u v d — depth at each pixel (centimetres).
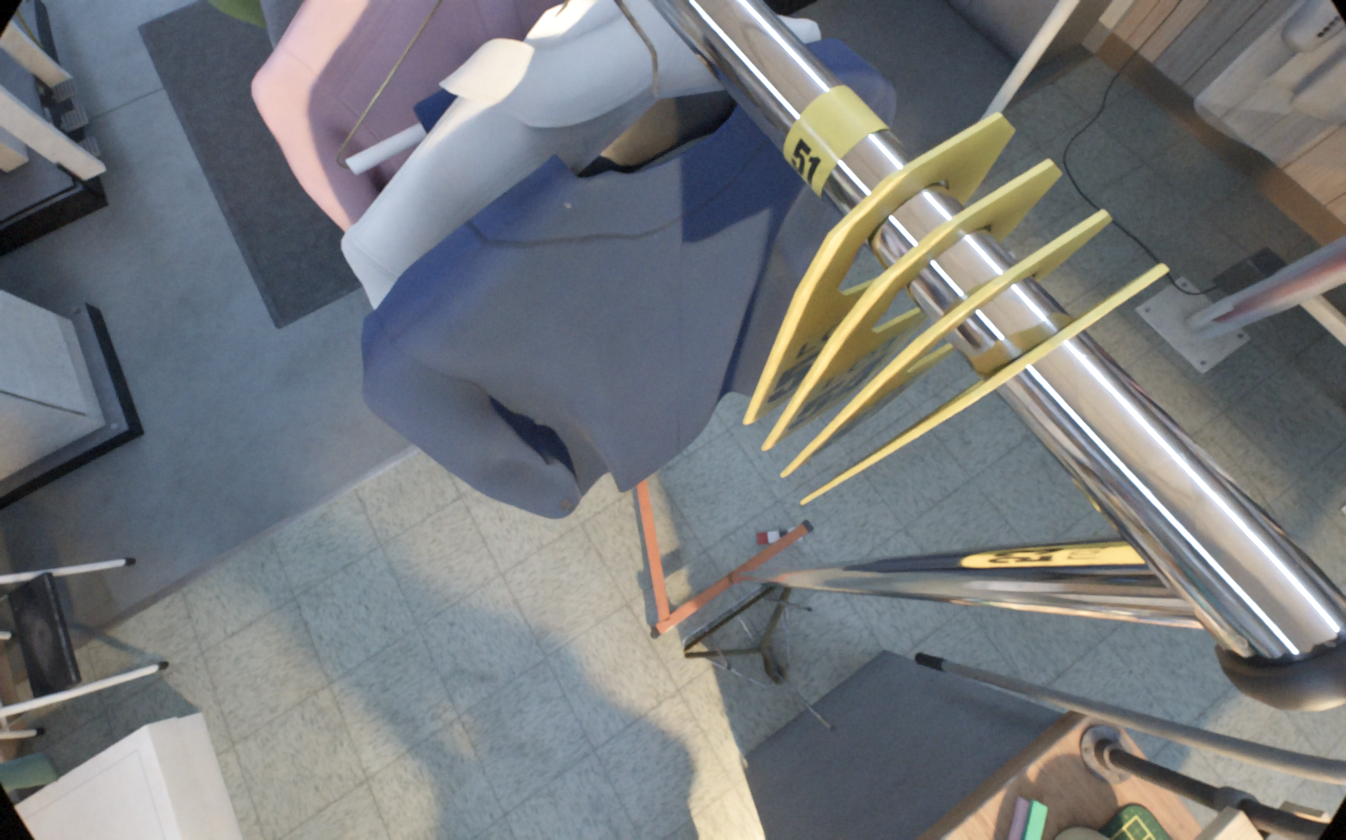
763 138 38.0
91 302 204.7
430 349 36.0
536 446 62.4
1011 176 219.5
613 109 40.9
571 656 165.4
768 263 64.0
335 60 45.9
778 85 19.7
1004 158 222.3
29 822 136.7
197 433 188.4
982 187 218.0
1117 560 17.9
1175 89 221.8
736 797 153.6
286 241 211.9
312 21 43.4
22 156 208.8
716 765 156.1
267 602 170.9
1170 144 223.6
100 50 244.8
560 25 35.0
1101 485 15.9
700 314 55.9
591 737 158.5
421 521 178.4
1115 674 162.7
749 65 20.3
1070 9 135.4
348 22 44.3
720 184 39.5
